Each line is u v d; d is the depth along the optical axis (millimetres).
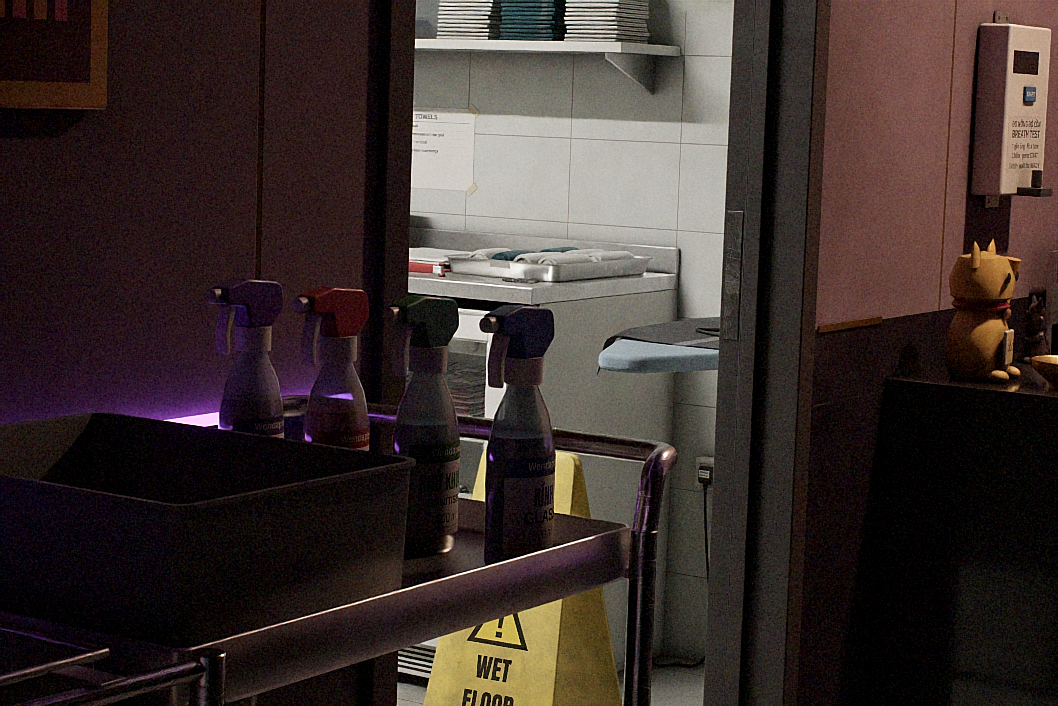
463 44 5023
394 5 2435
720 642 3468
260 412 2090
